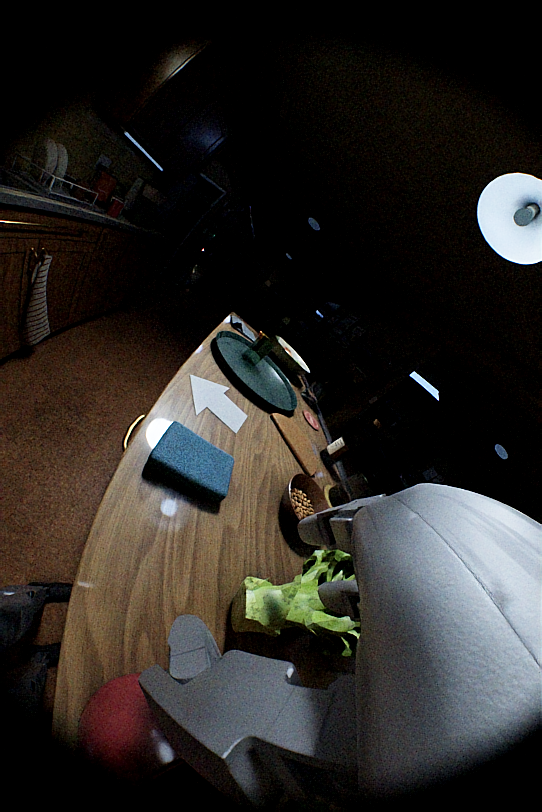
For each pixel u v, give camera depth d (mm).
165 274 2367
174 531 137
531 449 970
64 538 336
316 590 131
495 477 2013
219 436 270
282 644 116
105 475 640
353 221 1360
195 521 161
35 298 276
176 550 126
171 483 166
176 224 3254
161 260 2895
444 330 1522
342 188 963
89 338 854
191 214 3158
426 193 494
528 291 408
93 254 474
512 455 1361
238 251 4647
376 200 862
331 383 2642
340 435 5241
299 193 1434
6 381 290
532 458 979
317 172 909
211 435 258
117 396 911
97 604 50
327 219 1660
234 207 2065
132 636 51
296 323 5393
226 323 628
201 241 2335
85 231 303
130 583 79
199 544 147
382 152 390
